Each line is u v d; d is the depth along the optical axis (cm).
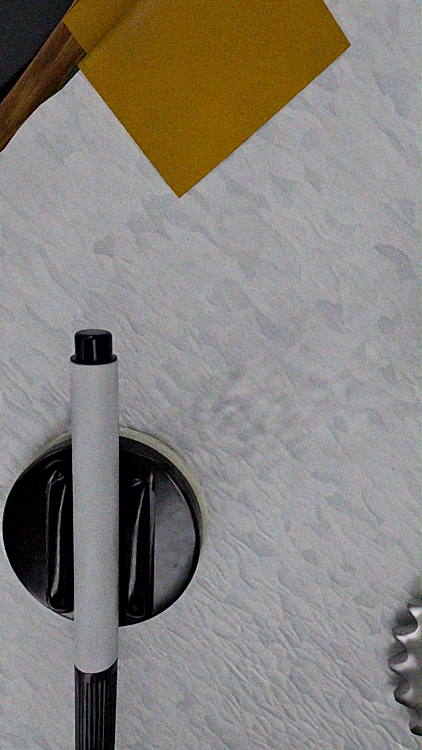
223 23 12.6
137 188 13.7
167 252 14.0
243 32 12.6
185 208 13.7
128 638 17.0
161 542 14.8
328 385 14.4
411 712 16.4
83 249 14.2
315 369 14.3
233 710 17.2
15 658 17.5
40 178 13.8
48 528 14.5
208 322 14.3
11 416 15.6
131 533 14.3
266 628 16.3
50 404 15.4
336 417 14.6
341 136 12.9
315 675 16.5
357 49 12.5
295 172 13.2
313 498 15.2
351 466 14.8
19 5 56.2
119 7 15.8
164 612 16.6
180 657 16.9
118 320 14.6
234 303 14.1
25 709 18.0
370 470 14.8
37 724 18.0
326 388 14.4
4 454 16.0
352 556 15.4
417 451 14.5
